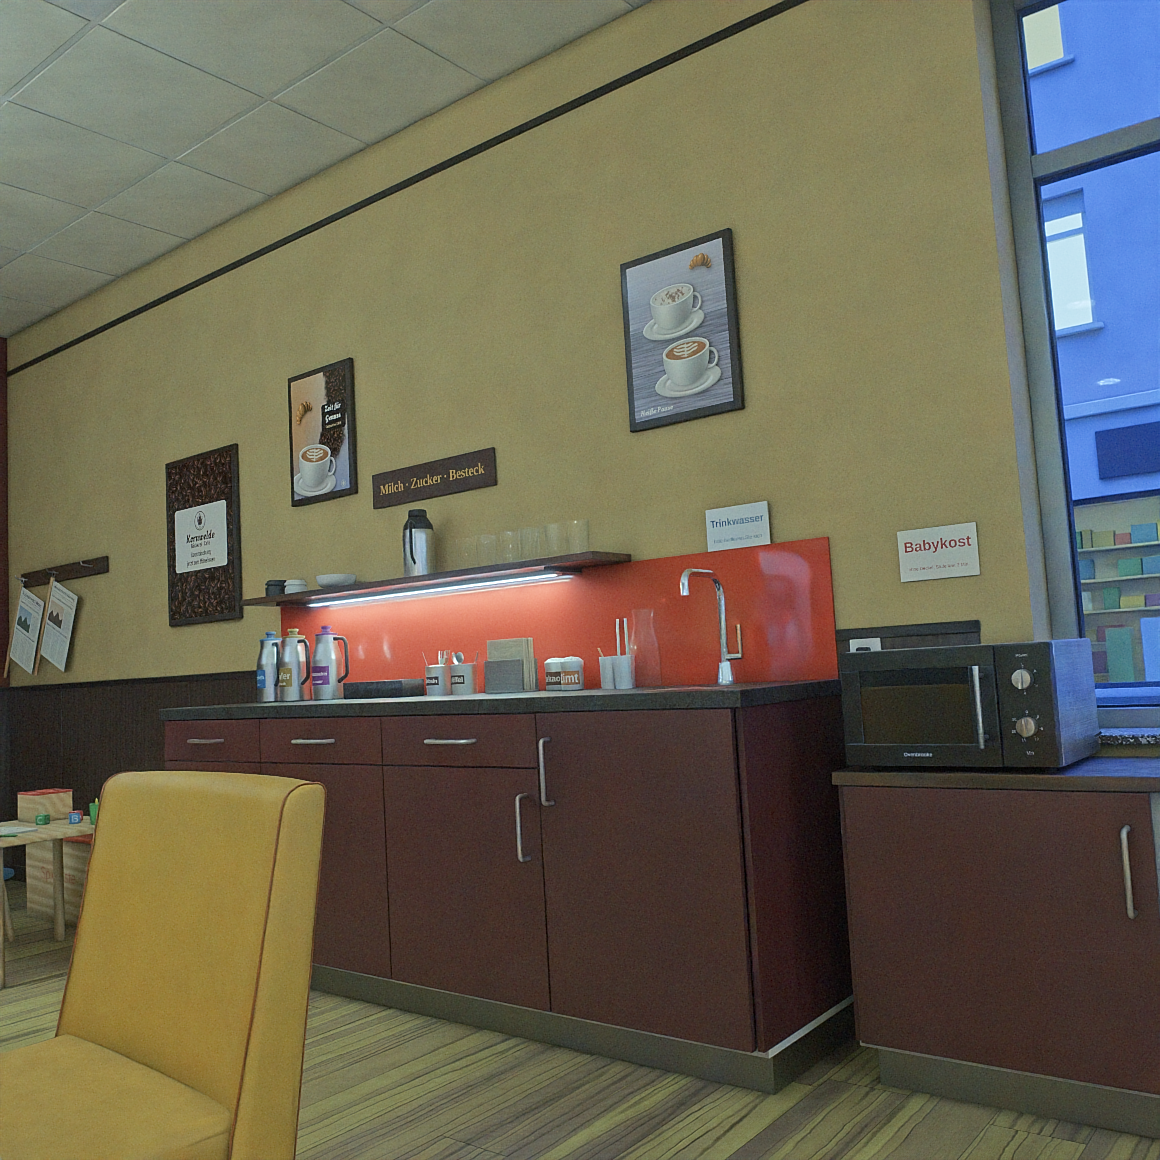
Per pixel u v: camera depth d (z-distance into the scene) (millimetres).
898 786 2319
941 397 2669
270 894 1353
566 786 2677
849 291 2832
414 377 3877
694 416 3098
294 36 3345
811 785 2627
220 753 3617
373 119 3879
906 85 2750
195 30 3282
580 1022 2735
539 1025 2820
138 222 4628
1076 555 2643
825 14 2900
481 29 3368
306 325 4285
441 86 3686
